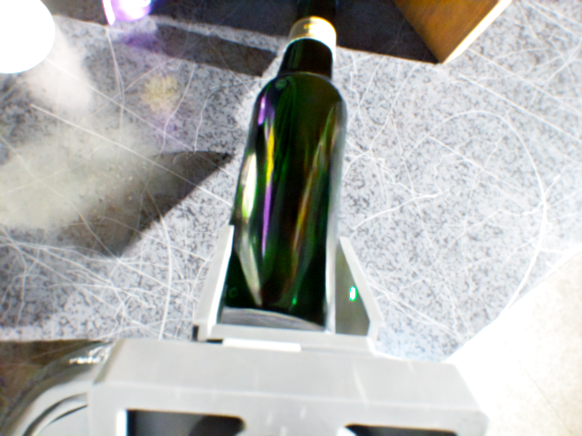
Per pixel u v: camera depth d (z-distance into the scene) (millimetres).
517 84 327
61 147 287
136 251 282
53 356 268
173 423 124
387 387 112
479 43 329
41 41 281
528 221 312
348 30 320
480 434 111
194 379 106
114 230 282
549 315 1202
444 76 322
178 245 285
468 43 307
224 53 308
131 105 295
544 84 330
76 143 288
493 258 306
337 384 111
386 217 302
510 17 335
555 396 1171
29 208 279
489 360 1167
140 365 109
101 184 286
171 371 108
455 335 295
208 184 293
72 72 295
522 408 1157
